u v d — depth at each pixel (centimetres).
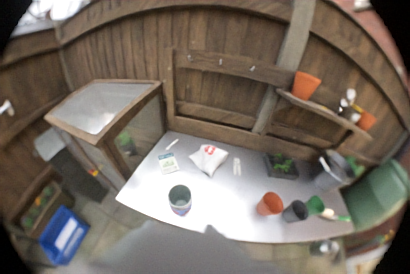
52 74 53.3
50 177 66.9
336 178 35.4
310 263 55.0
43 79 45.8
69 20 35.2
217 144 68.3
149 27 43.9
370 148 44.9
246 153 64.6
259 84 52.7
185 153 59.3
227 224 33.9
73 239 52.5
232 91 58.6
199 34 43.8
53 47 41.0
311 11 20.4
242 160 59.7
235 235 30.9
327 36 24.0
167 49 42.5
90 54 56.5
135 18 40.6
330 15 18.4
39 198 46.9
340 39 21.3
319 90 37.6
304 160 62.5
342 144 46.1
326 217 32.0
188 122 66.0
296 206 34.8
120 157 40.1
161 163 51.6
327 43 27.2
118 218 86.6
